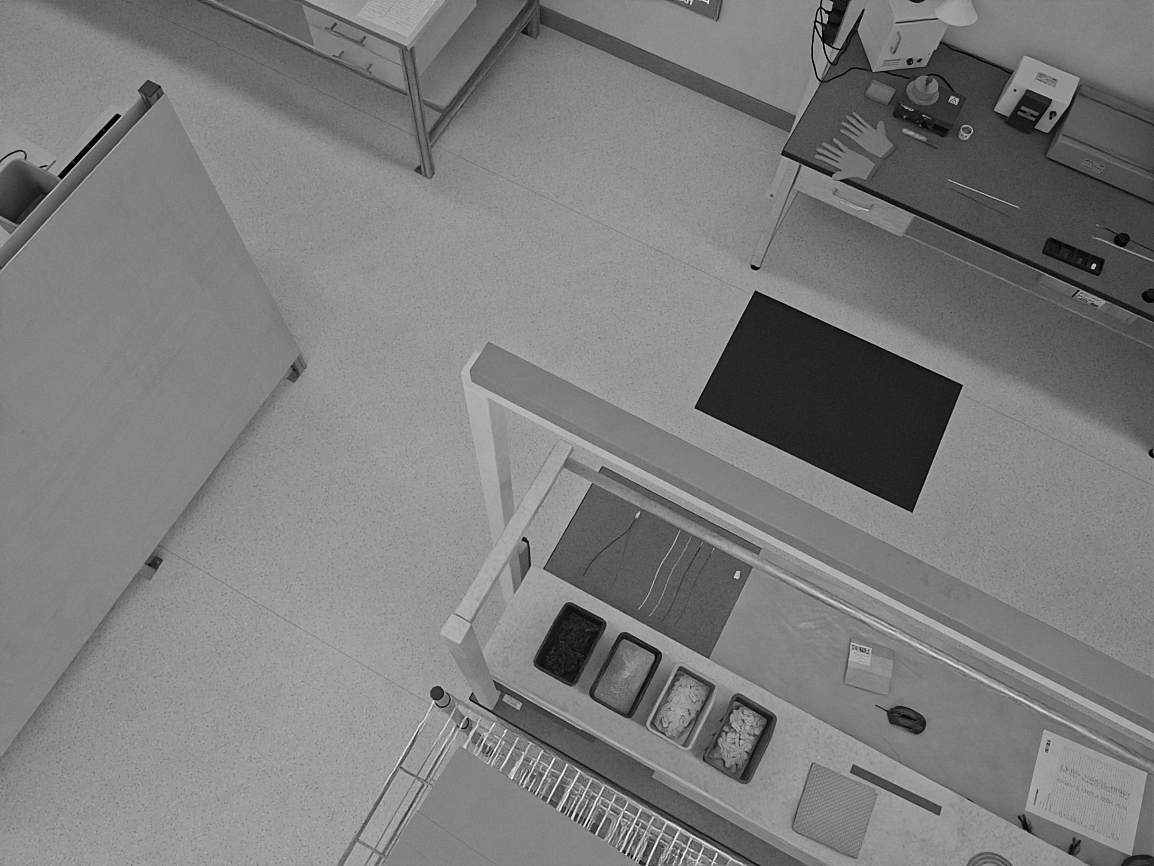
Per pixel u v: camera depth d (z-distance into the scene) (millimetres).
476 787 1466
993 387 3666
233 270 2851
